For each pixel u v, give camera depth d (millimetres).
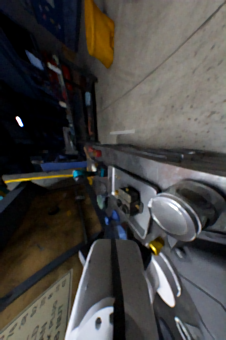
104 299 91
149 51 1131
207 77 771
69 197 1115
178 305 331
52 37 3867
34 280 513
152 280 282
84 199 1086
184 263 217
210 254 184
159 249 293
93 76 2315
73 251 602
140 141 1411
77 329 90
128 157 408
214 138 758
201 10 813
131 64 1368
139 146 1447
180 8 908
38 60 4335
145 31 1162
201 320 226
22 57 5286
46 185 1412
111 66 1784
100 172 599
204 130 794
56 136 11283
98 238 195
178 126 938
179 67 904
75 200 1068
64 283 505
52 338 416
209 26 777
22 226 770
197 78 812
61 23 2741
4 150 4192
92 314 87
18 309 467
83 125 4825
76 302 104
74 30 2789
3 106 9061
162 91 1034
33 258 592
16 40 5448
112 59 1702
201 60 797
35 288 502
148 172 319
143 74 1216
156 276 291
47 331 426
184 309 315
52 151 4934
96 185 1078
